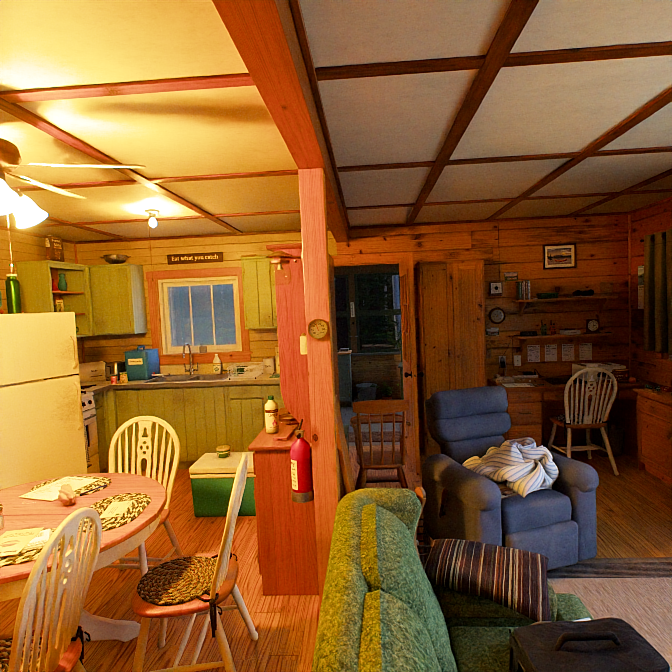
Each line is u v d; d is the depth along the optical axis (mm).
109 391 4821
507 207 4361
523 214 4860
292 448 2459
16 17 1320
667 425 3870
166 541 3392
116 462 4868
